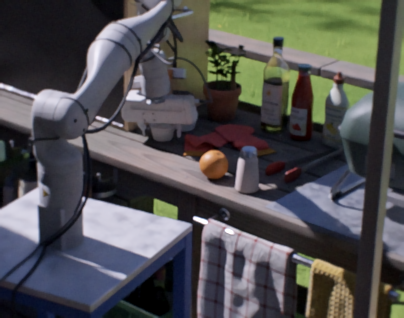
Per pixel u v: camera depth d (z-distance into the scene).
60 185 2.226
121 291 2.172
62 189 2.230
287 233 2.527
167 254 2.329
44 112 2.176
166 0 2.385
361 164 2.456
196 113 2.851
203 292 2.627
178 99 2.814
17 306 3.344
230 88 3.053
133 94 2.863
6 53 3.204
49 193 2.237
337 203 2.550
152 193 2.787
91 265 2.218
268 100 2.945
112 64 2.258
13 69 3.204
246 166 2.566
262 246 2.475
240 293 2.548
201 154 2.810
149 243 2.317
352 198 2.579
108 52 2.263
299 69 2.863
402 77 2.878
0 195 3.318
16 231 2.356
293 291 2.492
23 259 2.224
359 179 2.657
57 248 2.277
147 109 2.856
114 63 2.262
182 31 3.026
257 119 3.077
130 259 2.247
